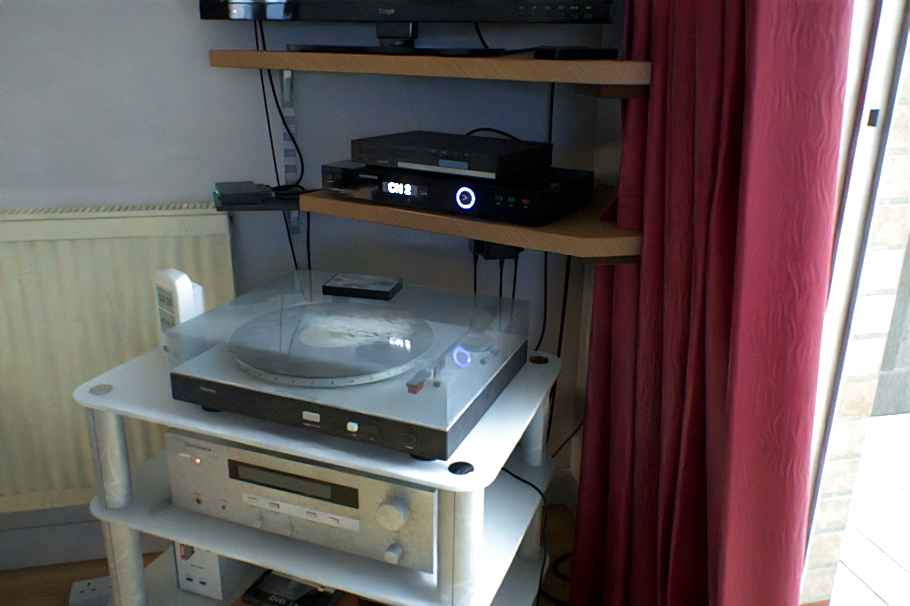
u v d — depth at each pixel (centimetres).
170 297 117.7
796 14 86.0
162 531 113.9
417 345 111.7
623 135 117.5
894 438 233.0
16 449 153.9
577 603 148.4
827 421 124.2
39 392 151.9
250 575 134.4
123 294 149.0
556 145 168.0
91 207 147.4
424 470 95.2
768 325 95.1
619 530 132.5
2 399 150.7
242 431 103.8
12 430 152.5
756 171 90.8
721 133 94.9
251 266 161.6
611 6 115.7
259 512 111.9
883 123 109.1
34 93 142.5
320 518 107.9
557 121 166.3
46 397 152.0
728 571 103.7
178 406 110.4
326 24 149.9
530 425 130.9
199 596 129.2
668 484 117.4
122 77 144.9
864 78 105.9
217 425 105.3
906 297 235.1
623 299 122.3
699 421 109.9
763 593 103.6
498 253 162.3
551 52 111.2
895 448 227.3
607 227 120.7
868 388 129.6
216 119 150.9
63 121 145.1
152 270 149.0
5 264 142.5
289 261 163.1
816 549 138.9
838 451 132.6
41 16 138.9
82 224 143.1
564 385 187.7
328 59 130.0
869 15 103.4
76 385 152.8
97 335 150.6
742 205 91.9
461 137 143.1
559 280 178.5
